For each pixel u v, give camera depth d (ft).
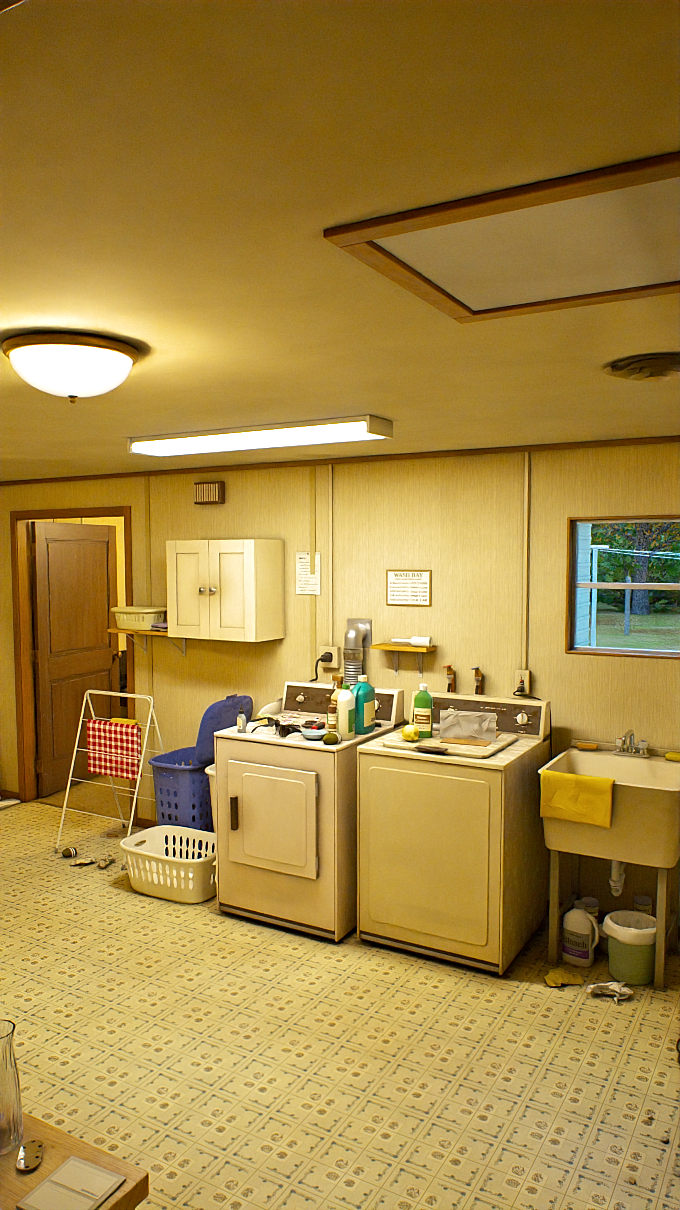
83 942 12.785
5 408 9.937
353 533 15.182
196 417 10.662
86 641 21.846
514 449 13.551
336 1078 9.435
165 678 17.627
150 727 17.902
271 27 2.761
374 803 12.391
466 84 3.103
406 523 14.649
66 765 21.172
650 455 12.585
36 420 10.833
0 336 6.670
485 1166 8.048
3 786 20.446
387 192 4.041
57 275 5.223
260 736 13.177
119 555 24.240
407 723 14.896
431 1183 7.830
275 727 13.155
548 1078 9.414
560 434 12.243
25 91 3.135
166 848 16.020
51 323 6.306
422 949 12.204
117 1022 10.579
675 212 4.232
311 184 3.951
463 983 11.537
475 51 2.896
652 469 12.584
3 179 3.876
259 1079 9.419
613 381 8.484
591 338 6.791
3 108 3.254
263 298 5.719
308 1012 10.814
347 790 12.725
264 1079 9.419
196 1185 7.811
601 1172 7.954
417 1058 9.808
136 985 11.500
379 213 4.292
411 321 6.295
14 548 19.623
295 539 15.803
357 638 14.918
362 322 6.320
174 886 14.931
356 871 13.069
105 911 13.907
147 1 2.624
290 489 15.785
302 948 12.589
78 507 18.557
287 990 11.366
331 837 12.542
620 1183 7.809
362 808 12.509
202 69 3.002
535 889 12.845
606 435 12.346
